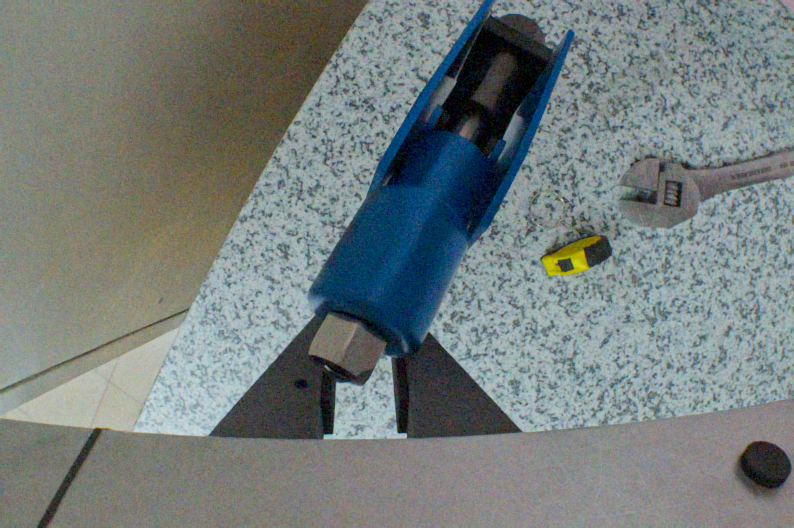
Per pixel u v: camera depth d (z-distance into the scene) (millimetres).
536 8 344
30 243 293
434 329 373
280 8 442
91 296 414
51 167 276
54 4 203
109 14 246
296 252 372
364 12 351
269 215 371
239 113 506
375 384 380
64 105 257
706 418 51
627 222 357
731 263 355
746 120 342
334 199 367
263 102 549
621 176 354
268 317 379
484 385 375
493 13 346
